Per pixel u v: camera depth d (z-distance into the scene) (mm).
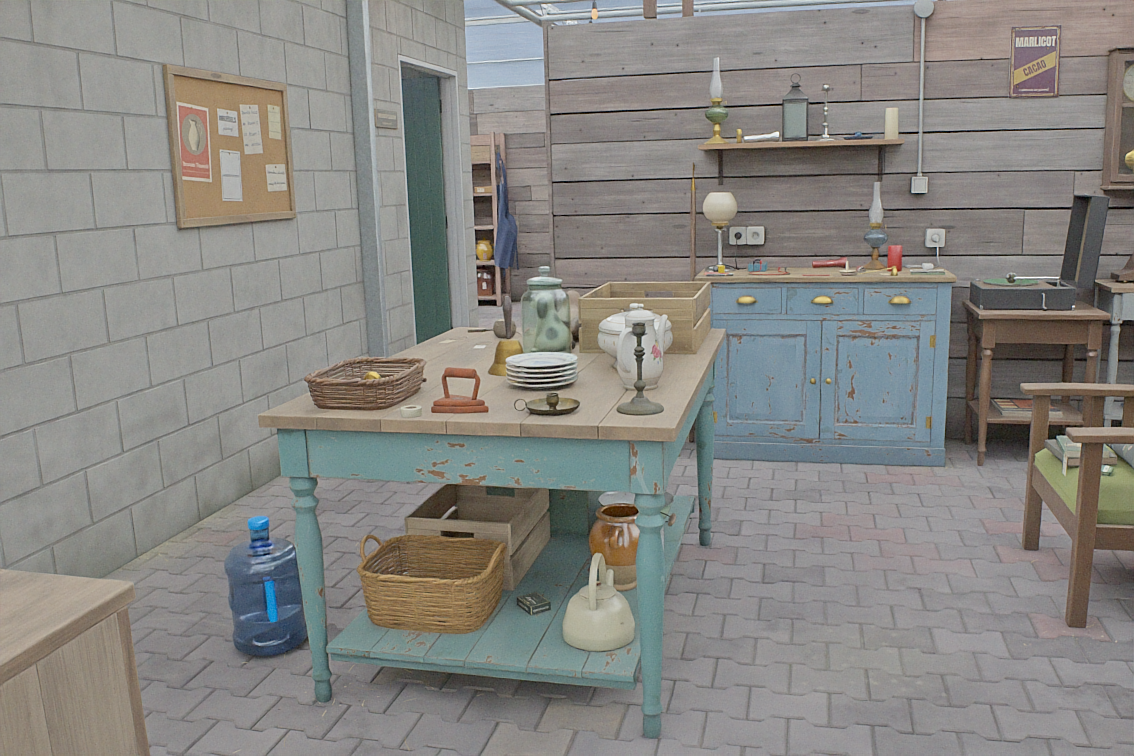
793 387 4410
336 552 3524
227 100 3995
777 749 2215
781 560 3324
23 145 2937
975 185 4478
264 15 4271
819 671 2562
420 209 6876
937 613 2874
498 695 2503
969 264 4554
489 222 10767
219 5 3933
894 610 2907
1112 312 4170
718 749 2223
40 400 3035
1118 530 2663
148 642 2835
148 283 3550
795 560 3321
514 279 10831
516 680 2574
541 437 2174
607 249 4951
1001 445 4621
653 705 2258
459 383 2588
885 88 4485
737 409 4491
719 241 4634
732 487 4134
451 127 6738
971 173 4472
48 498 3074
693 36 4640
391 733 2332
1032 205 4436
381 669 2657
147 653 2768
